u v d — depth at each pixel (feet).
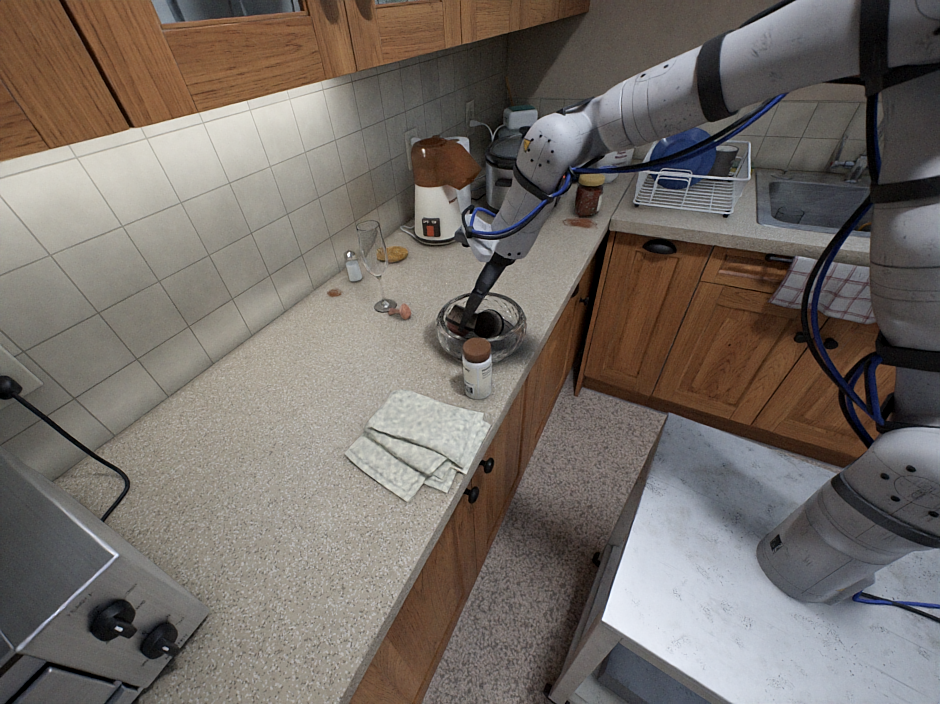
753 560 1.980
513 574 4.402
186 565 1.817
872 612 1.790
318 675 1.479
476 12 2.745
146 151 2.167
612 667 2.935
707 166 4.130
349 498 2.004
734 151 4.299
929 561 1.924
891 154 1.133
